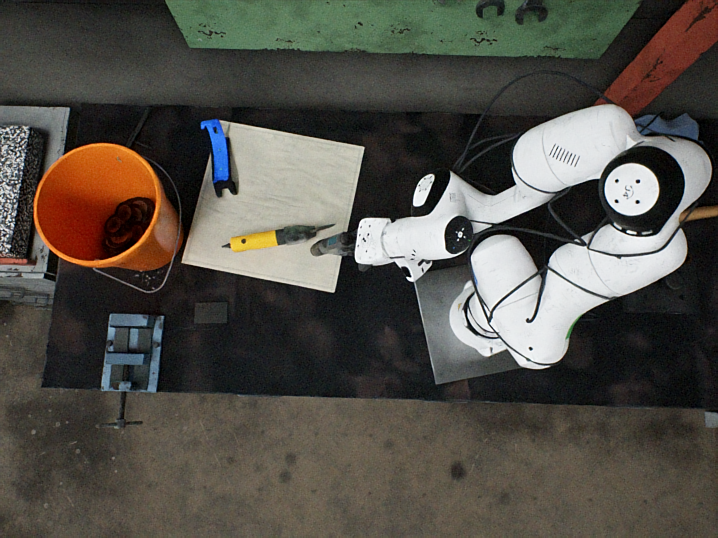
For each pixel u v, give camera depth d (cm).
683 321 133.8
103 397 213.0
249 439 209.9
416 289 134.4
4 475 207.3
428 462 208.2
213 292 135.3
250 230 138.3
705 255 137.0
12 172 142.0
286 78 149.3
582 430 210.4
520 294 95.1
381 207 139.6
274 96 159.4
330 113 144.7
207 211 139.3
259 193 140.3
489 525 203.7
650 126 140.0
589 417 211.3
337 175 141.2
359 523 203.9
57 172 114.1
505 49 126.4
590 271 82.7
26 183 143.8
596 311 134.3
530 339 93.8
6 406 212.3
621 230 76.1
